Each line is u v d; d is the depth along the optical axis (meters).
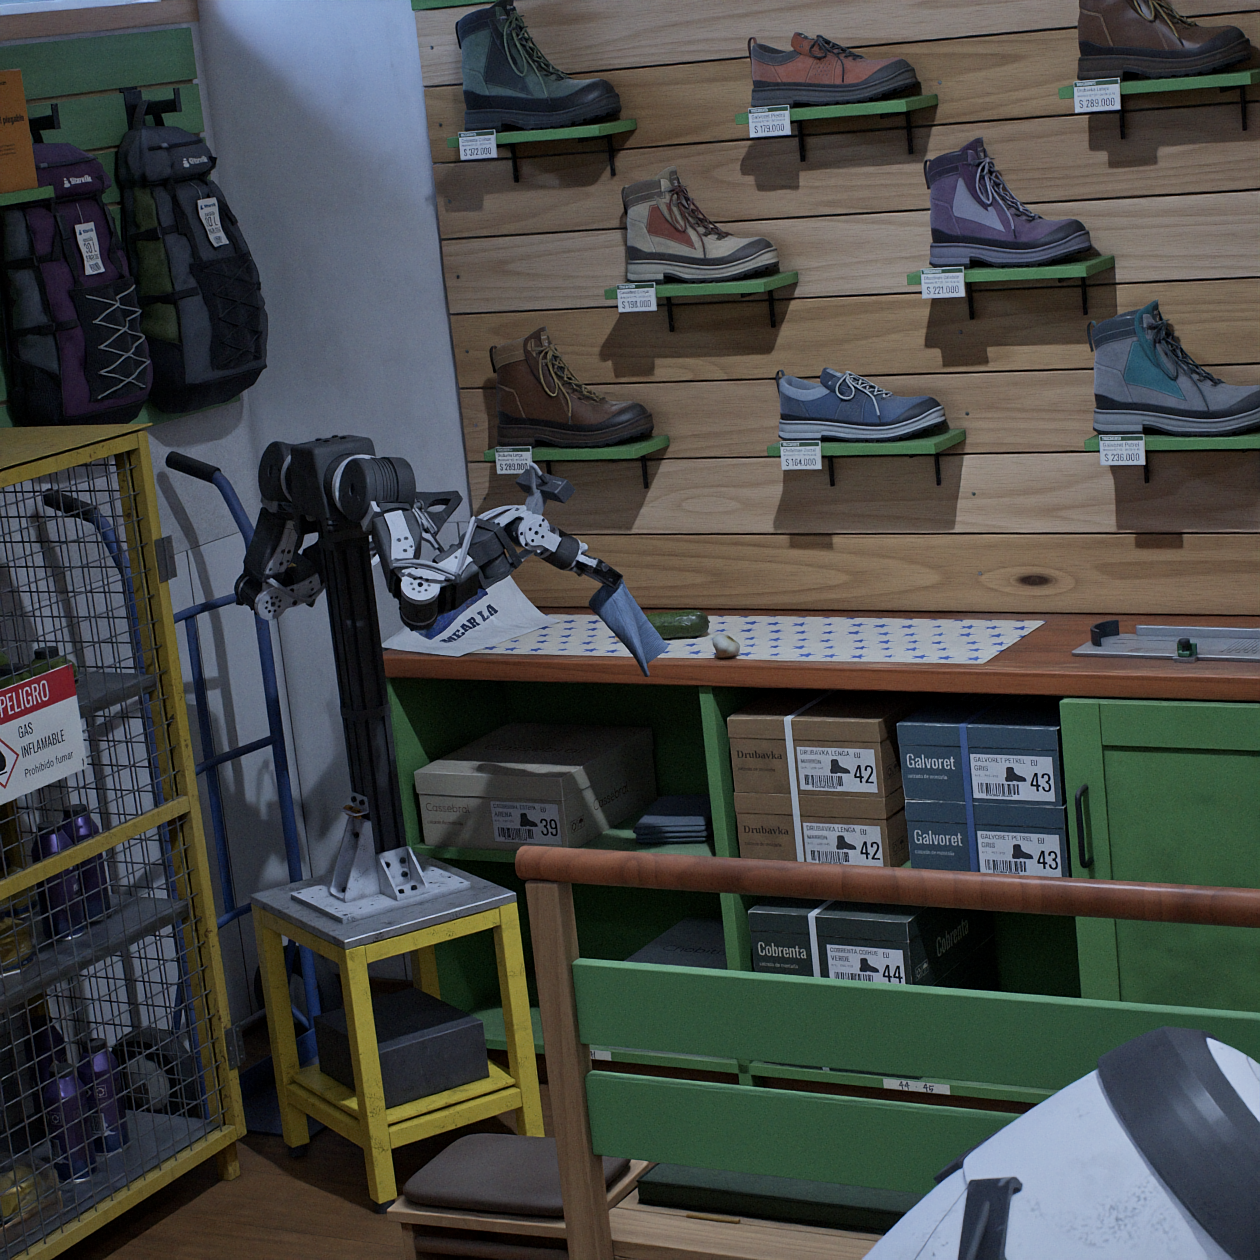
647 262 4.985
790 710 4.822
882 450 4.821
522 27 5.050
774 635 4.948
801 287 4.970
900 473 4.964
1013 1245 1.048
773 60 4.775
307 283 5.494
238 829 5.623
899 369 4.918
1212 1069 1.050
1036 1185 1.053
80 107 5.152
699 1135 3.348
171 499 5.427
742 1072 4.975
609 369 5.193
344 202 5.409
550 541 4.551
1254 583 4.704
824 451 4.874
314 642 5.691
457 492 5.081
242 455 5.615
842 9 4.810
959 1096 4.824
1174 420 4.581
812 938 4.846
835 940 4.827
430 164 5.298
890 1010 3.184
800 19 4.851
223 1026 4.857
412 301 5.389
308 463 4.654
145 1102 5.185
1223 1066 1.057
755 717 4.801
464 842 5.163
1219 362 4.643
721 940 5.218
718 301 5.079
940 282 4.694
